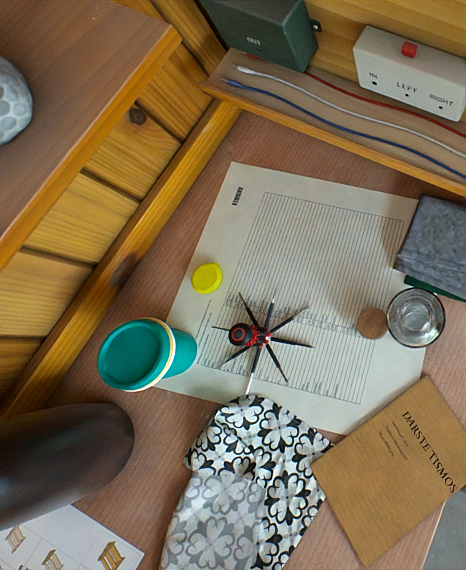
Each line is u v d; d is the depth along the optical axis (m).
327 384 0.632
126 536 0.570
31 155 0.295
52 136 0.300
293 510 0.577
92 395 0.630
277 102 0.603
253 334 0.593
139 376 0.534
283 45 0.509
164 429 0.614
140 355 0.543
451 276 0.669
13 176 0.290
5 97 0.275
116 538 0.569
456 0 0.400
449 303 0.673
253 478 0.577
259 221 0.721
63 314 0.612
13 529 0.573
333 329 0.659
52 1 0.342
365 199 0.734
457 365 0.641
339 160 0.761
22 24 0.334
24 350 0.577
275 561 0.558
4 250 0.281
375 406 0.622
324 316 0.666
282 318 0.665
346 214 0.724
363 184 0.745
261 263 0.696
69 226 0.567
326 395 0.627
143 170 0.651
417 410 0.616
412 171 0.559
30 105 0.305
